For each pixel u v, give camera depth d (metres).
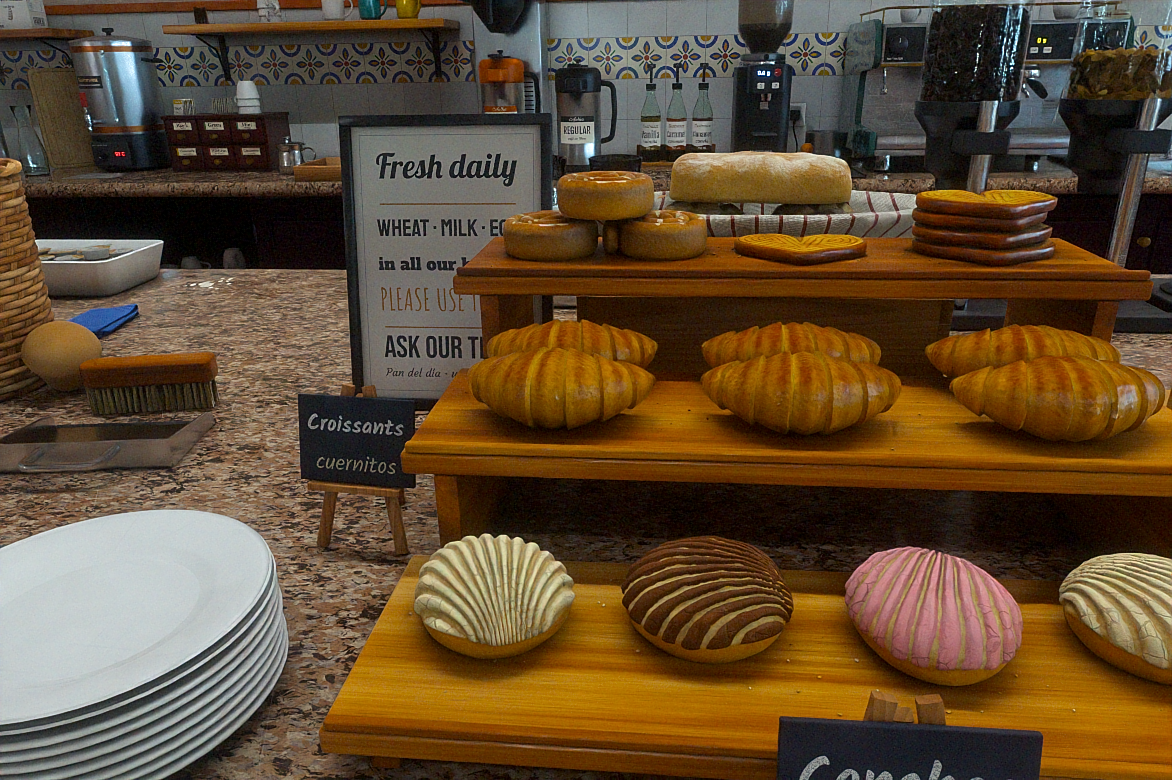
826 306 0.837
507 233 0.727
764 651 0.479
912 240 0.731
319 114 3.387
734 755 0.405
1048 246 0.688
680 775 0.413
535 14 2.979
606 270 0.657
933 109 1.140
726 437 0.563
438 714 0.436
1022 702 0.437
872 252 0.727
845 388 0.534
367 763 0.451
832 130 3.033
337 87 3.340
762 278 0.648
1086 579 0.472
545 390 0.548
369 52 3.277
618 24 3.149
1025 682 0.451
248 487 0.753
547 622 0.468
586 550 0.646
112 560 0.527
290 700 0.498
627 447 0.535
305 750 0.461
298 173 2.833
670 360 0.875
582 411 0.555
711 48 3.148
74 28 3.356
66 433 0.867
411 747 0.424
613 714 0.434
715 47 3.145
